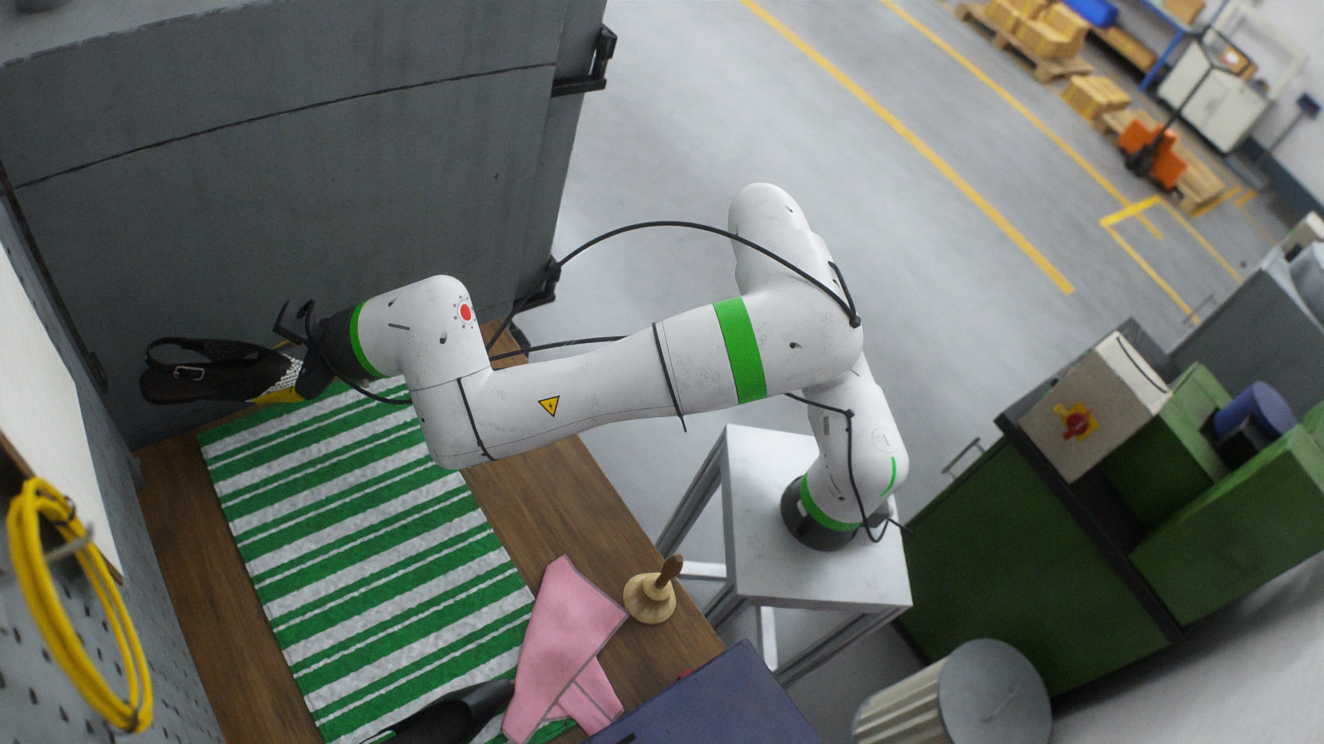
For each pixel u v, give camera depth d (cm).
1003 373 293.6
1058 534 153.5
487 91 97.8
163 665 63.0
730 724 82.0
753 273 87.6
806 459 141.3
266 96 77.8
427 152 100.3
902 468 113.7
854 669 201.7
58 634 28.6
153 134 71.8
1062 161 440.5
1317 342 158.2
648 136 322.0
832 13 472.9
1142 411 128.1
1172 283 392.7
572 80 106.6
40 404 43.1
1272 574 113.6
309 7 72.3
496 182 113.5
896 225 333.6
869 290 299.4
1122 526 145.3
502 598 104.7
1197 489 134.3
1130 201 441.2
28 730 27.7
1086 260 371.9
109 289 83.0
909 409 266.1
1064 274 355.4
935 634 197.0
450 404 84.0
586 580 110.1
